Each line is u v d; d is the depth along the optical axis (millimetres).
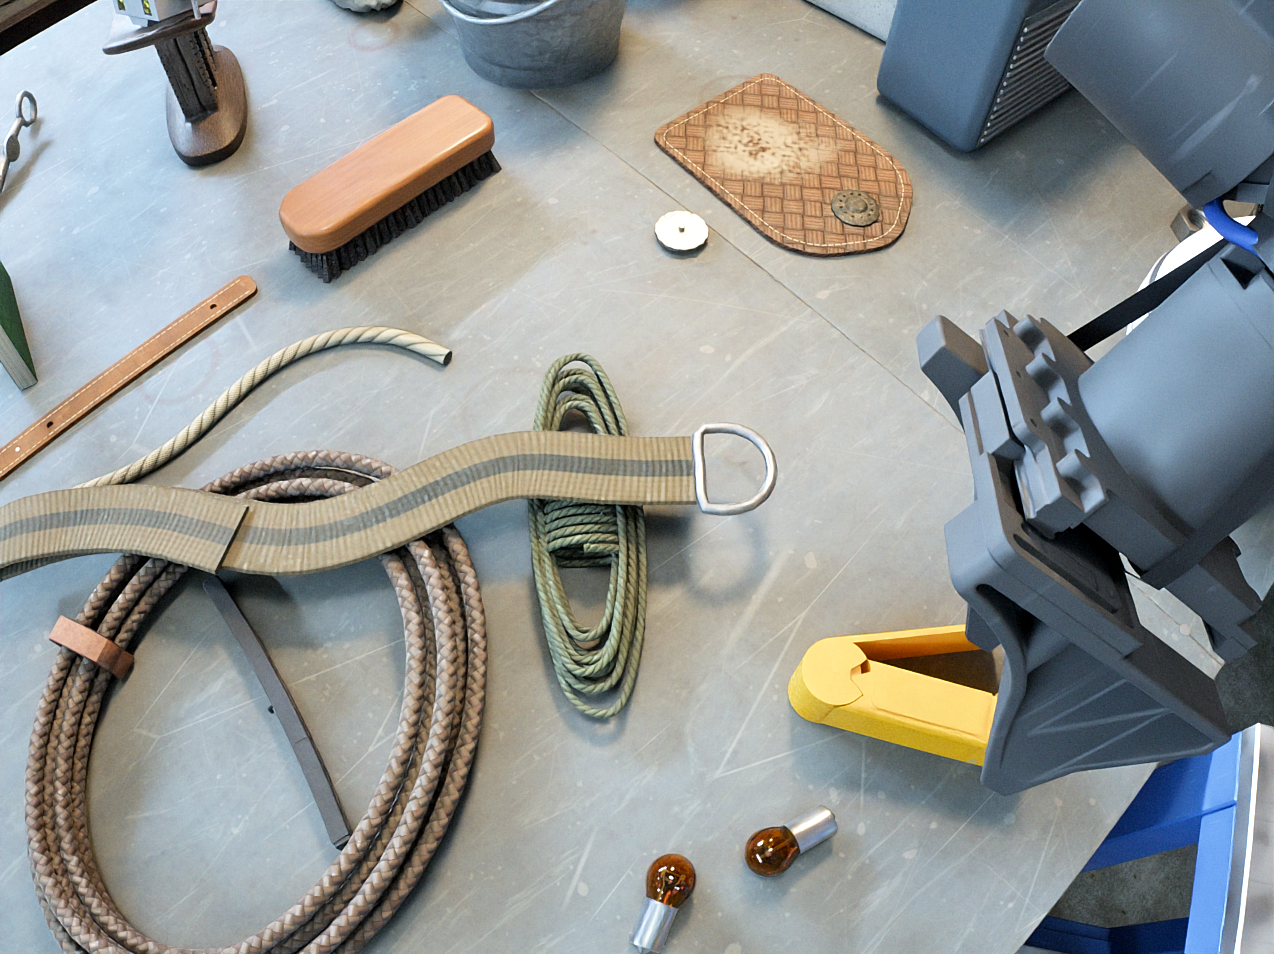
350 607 473
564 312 570
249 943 355
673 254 595
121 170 626
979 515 202
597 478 471
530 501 485
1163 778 501
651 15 723
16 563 444
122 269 579
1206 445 197
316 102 662
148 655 453
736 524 504
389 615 472
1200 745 219
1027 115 666
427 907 402
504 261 588
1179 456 201
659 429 531
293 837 414
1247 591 217
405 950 391
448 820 403
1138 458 208
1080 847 421
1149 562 205
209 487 471
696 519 505
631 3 730
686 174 631
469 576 455
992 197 635
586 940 398
